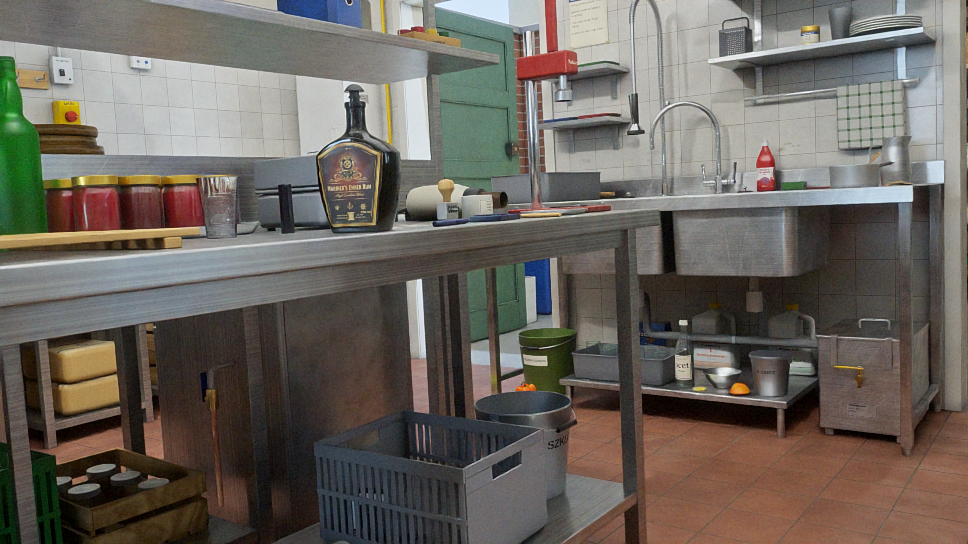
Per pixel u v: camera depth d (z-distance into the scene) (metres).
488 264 1.505
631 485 1.992
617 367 3.406
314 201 1.553
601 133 4.051
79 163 1.482
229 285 1.056
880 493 2.421
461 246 1.344
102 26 1.514
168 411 2.257
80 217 1.284
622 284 1.953
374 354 2.205
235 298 1.064
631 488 1.992
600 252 3.381
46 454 1.676
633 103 3.549
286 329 1.964
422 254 1.269
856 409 2.928
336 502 1.744
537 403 2.133
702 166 3.692
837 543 2.100
